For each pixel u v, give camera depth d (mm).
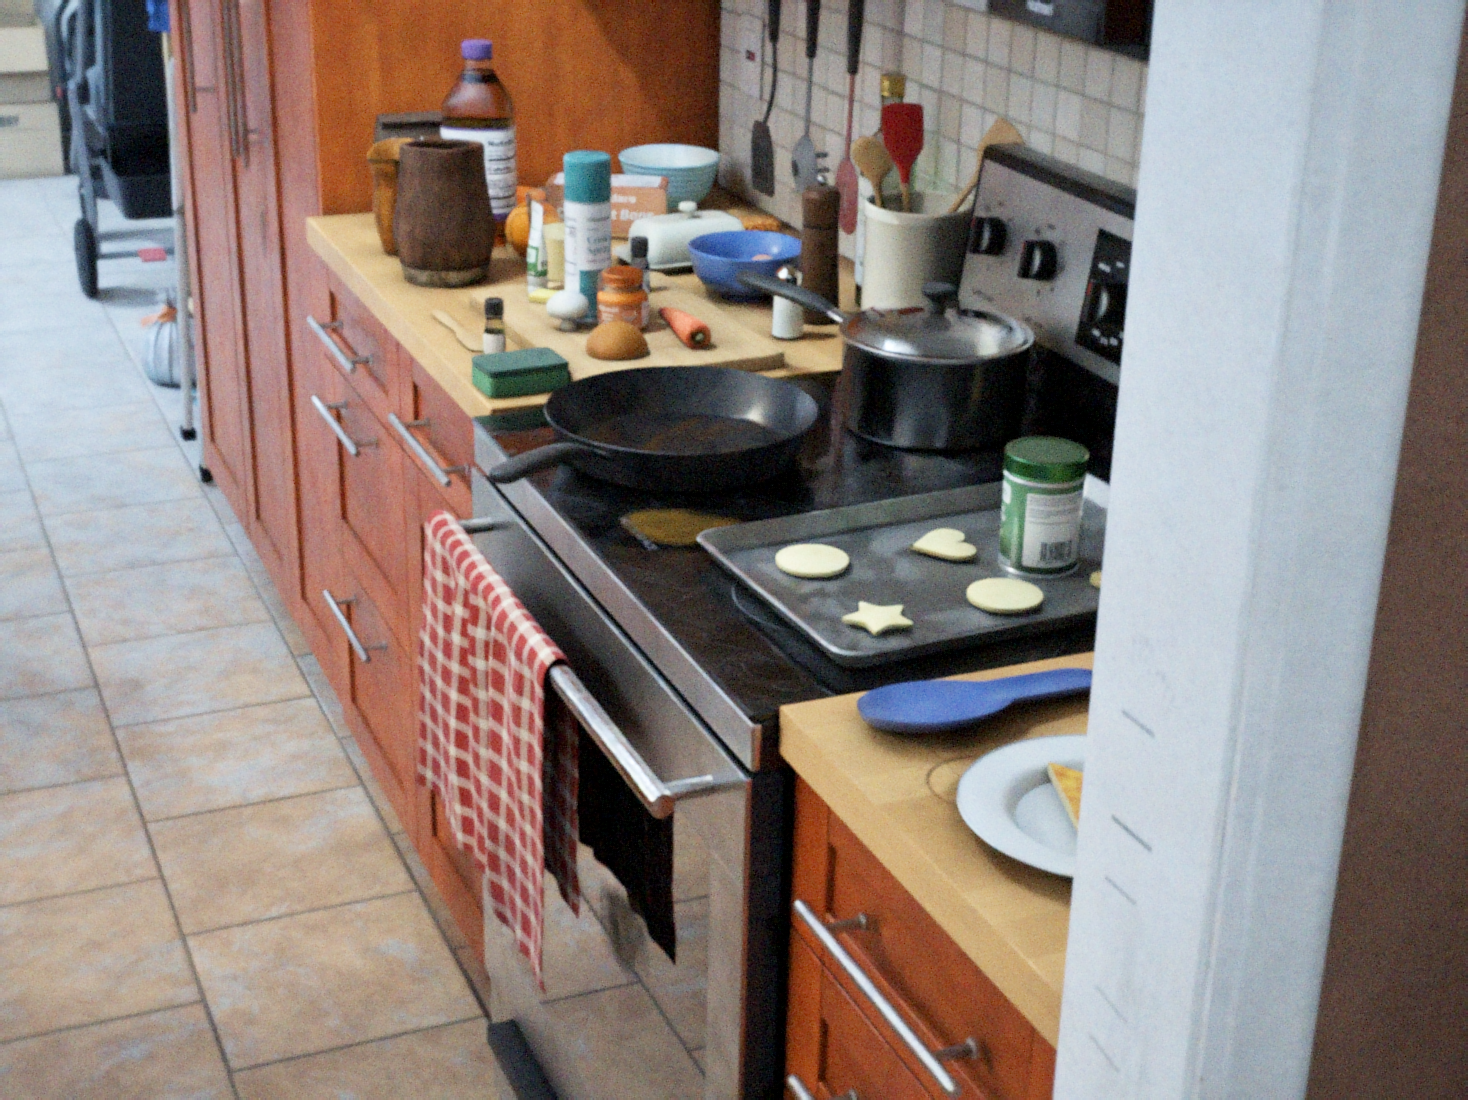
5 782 3415
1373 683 1106
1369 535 1043
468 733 2234
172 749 3529
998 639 1800
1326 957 1168
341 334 3061
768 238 2790
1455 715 1139
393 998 2891
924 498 2057
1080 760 1572
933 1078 1439
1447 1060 1240
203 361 4290
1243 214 1007
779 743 1686
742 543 1977
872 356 2221
